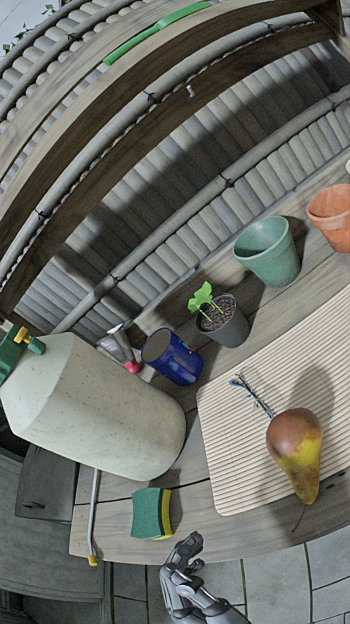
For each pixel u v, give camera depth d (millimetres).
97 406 304
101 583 868
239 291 545
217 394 405
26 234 671
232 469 294
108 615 623
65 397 279
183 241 733
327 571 376
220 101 493
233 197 648
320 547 500
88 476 496
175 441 374
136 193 644
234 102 489
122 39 259
